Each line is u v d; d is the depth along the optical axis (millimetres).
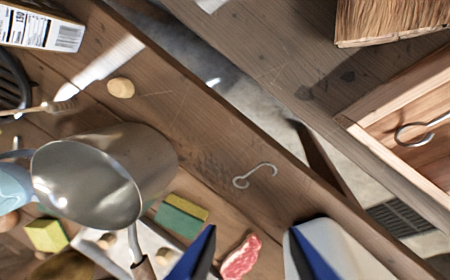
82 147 246
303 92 219
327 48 197
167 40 965
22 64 268
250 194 254
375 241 232
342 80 204
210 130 234
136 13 955
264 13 200
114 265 390
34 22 186
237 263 295
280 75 219
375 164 228
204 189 272
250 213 267
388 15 146
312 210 239
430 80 148
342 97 211
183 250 315
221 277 320
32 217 410
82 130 289
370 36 153
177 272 51
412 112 192
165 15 876
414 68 175
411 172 174
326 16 188
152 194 200
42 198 222
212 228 78
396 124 199
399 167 175
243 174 245
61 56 249
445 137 194
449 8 138
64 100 267
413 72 170
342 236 192
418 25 144
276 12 197
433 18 141
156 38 975
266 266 296
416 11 142
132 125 235
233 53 223
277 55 212
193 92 221
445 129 191
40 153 199
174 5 220
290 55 208
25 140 327
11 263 1498
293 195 238
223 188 262
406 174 176
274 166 228
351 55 194
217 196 271
